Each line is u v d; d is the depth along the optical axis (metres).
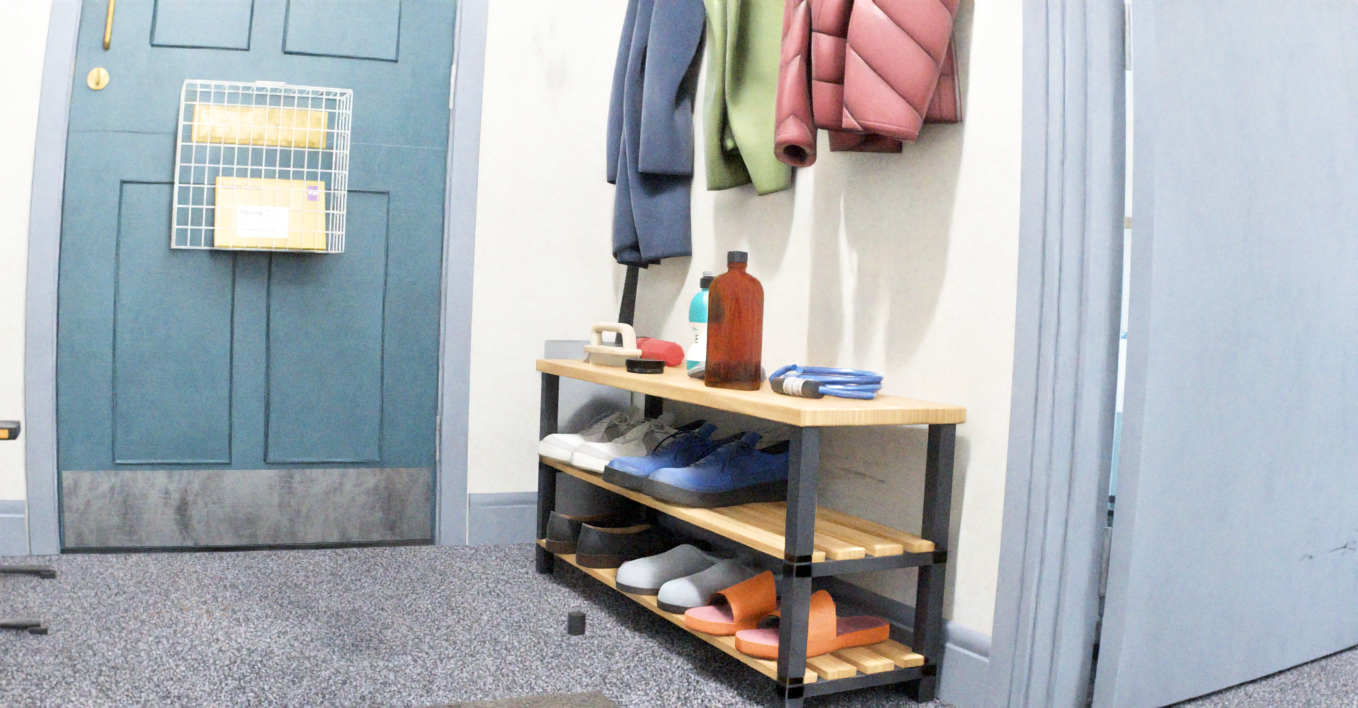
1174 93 1.542
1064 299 1.532
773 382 1.764
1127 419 1.581
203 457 2.400
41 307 2.195
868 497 1.922
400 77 2.532
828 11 1.696
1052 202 1.532
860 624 1.768
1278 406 1.701
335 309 2.511
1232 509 1.665
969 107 1.697
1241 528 1.680
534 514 2.740
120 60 2.242
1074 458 1.558
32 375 2.195
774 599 1.823
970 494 1.696
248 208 2.293
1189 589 1.633
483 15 2.586
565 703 1.623
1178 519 1.605
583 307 2.775
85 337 2.262
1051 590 1.565
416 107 2.556
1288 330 1.700
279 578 2.248
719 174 2.193
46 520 2.227
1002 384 1.638
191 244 2.354
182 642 1.779
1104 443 1.591
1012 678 1.585
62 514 2.261
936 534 1.681
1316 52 1.711
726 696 1.715
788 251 2.146
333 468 2.535
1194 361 1.594
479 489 2.691
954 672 1.691
